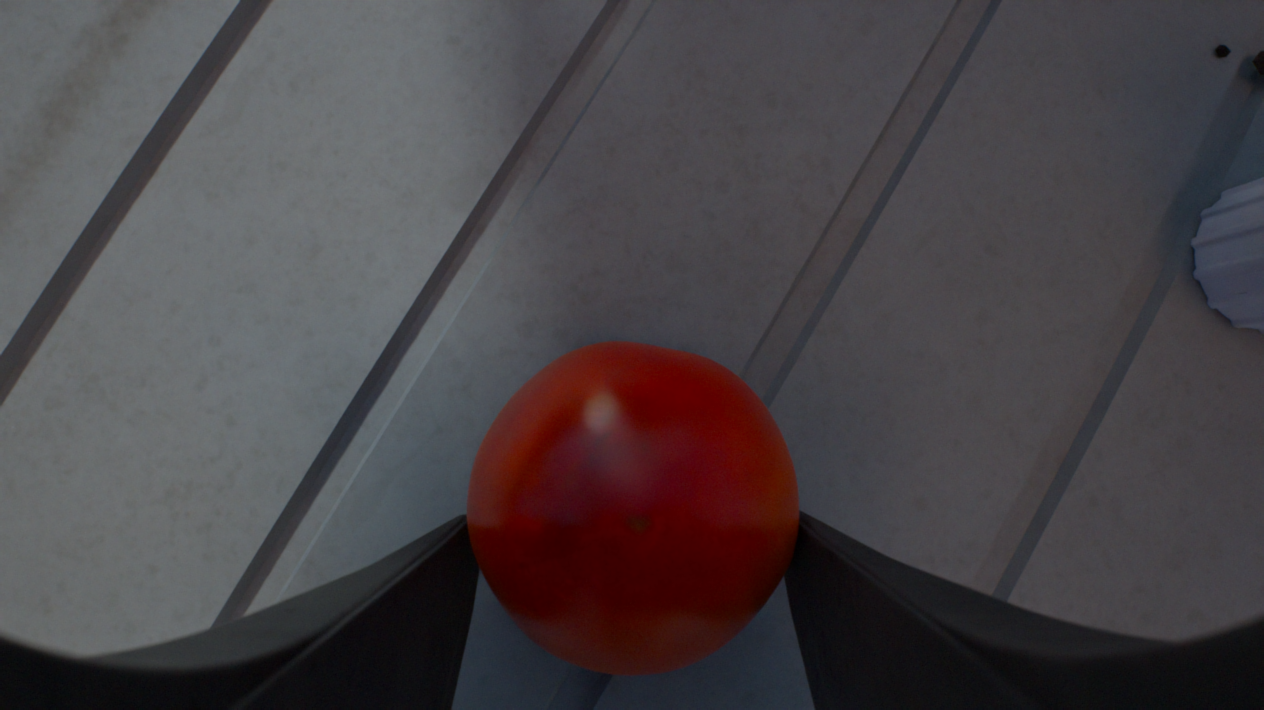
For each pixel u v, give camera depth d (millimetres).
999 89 165
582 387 113
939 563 157
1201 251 163
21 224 149
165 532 147
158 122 153
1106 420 162
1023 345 162
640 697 152
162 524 147
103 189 151
